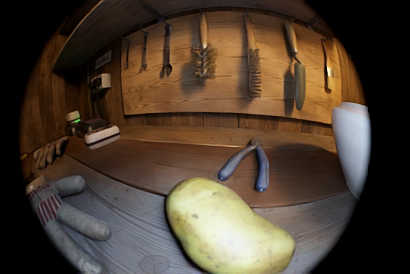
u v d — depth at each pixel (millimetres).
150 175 161
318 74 209
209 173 163
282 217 78
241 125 377
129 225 82
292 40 188
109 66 419
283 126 335
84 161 186
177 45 313
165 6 223
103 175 152
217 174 160
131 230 77
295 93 243
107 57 398
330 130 265
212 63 284
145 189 134
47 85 273
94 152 230
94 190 117
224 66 307
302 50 202
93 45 319
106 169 168
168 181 149
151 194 125
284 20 176
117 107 483
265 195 112
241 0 176
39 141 273
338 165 112
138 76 383
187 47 309
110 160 198
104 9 134
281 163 166
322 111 247
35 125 235
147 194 125
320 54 172
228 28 254
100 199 105
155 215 98
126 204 106
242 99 329
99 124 382
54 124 391
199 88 350
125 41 338
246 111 338
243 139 278
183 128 389
